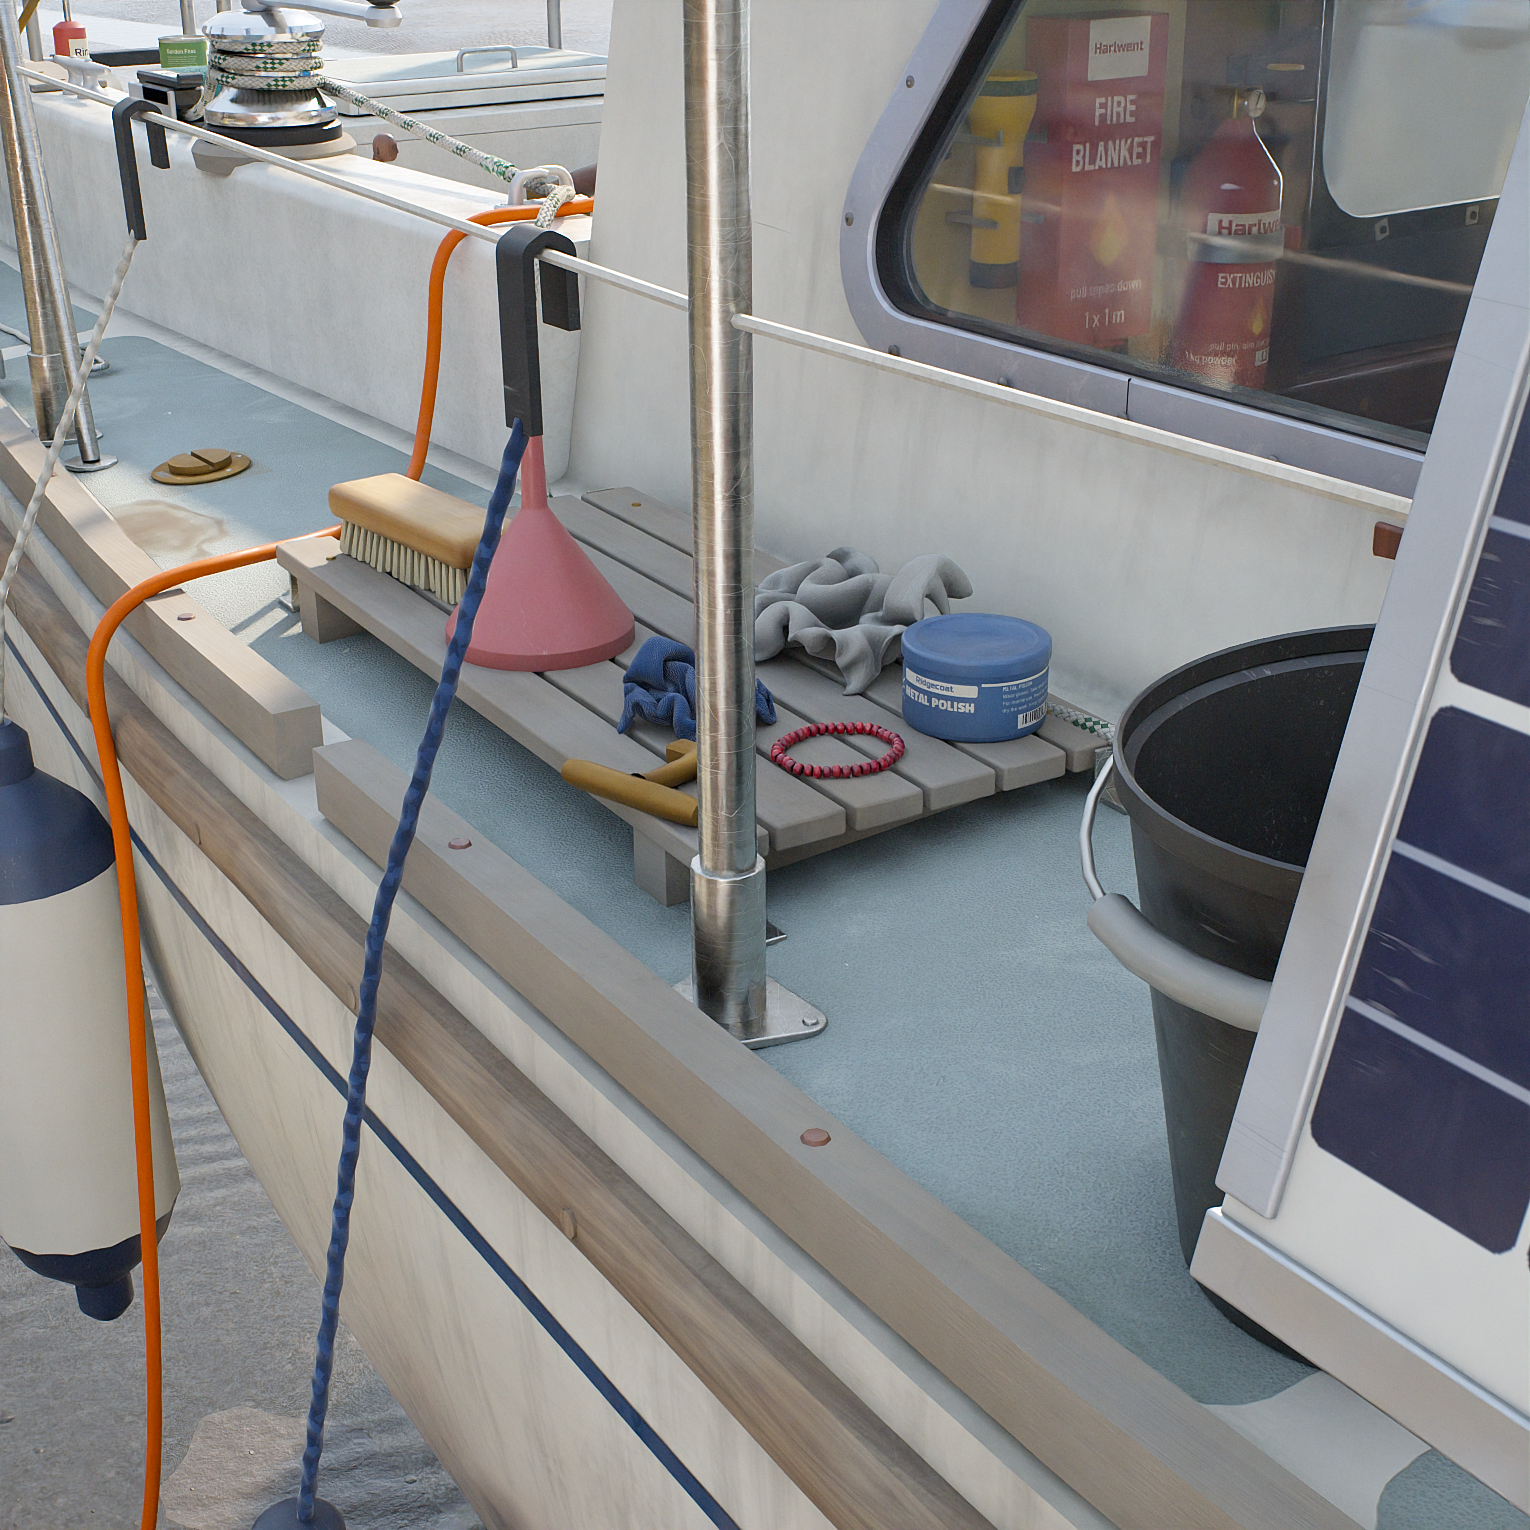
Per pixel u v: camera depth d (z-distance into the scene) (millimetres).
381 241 1850
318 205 1937
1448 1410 440
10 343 2295
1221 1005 671
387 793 1136
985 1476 738
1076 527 1290
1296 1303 471
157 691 1420
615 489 1596
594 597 1278
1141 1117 896
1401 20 1091
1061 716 1189
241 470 1814
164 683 1410
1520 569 433
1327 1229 468
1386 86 1101
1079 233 1281
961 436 1364
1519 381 432
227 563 1471
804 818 1074
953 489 1375
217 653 1336
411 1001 1086
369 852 1151
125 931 1500
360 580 1410
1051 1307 733
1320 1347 465
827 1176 807
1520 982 431
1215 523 1203
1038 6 1293
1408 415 1107
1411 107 1090
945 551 1386
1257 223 1175
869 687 1233
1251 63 1169
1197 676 803
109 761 1452
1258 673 816
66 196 2483
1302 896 472
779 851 1113
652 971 954
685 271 1589
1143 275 1244
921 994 995
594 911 1090
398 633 1320
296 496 1746
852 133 1425
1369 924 461
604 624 1276
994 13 1318
